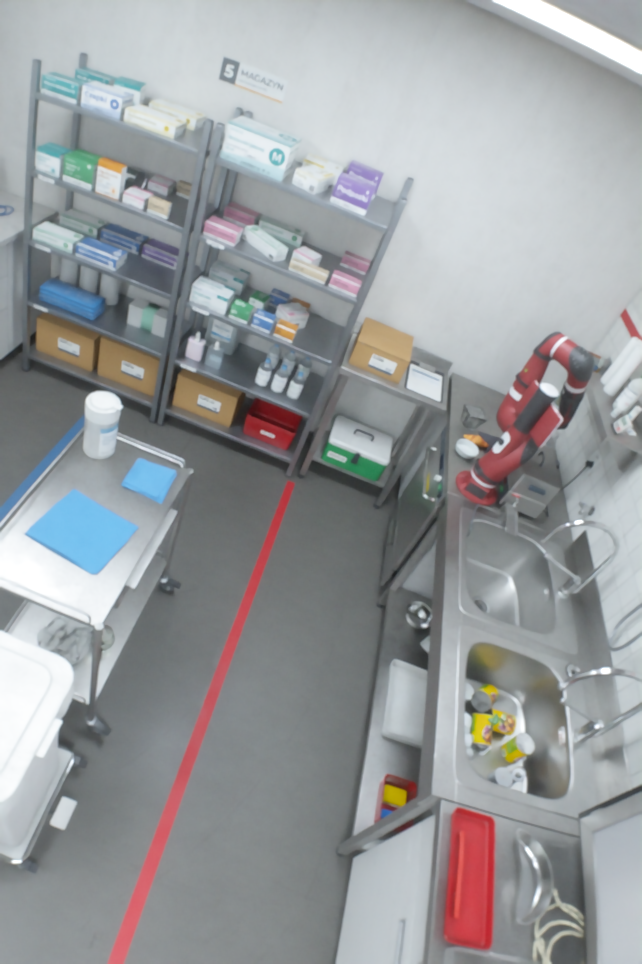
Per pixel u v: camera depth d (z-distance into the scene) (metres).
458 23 2.304
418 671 2.634
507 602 2.518
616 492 2.393
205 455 3.468
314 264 2.841
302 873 2.043
